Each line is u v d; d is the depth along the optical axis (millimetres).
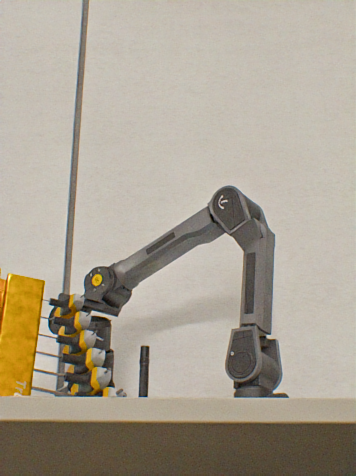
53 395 2184
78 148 2405
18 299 1827
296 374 2170
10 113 2435
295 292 2235
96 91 2443
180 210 2320
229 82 2431
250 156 2358
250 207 1933
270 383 1816
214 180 2342
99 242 2304
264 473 1759
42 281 1853
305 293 2233
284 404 1484
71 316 1893
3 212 2344
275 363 1836
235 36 2475
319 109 2391
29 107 2438
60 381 2207
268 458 1662
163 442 1584
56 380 2197
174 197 2332
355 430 1501
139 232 2307
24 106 2440
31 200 2350
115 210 2329
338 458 1655
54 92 2449
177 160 2365
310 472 1746
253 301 1843
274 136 2373
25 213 2340
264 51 2455
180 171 2355
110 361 2017
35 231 2322
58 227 2322
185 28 2491
